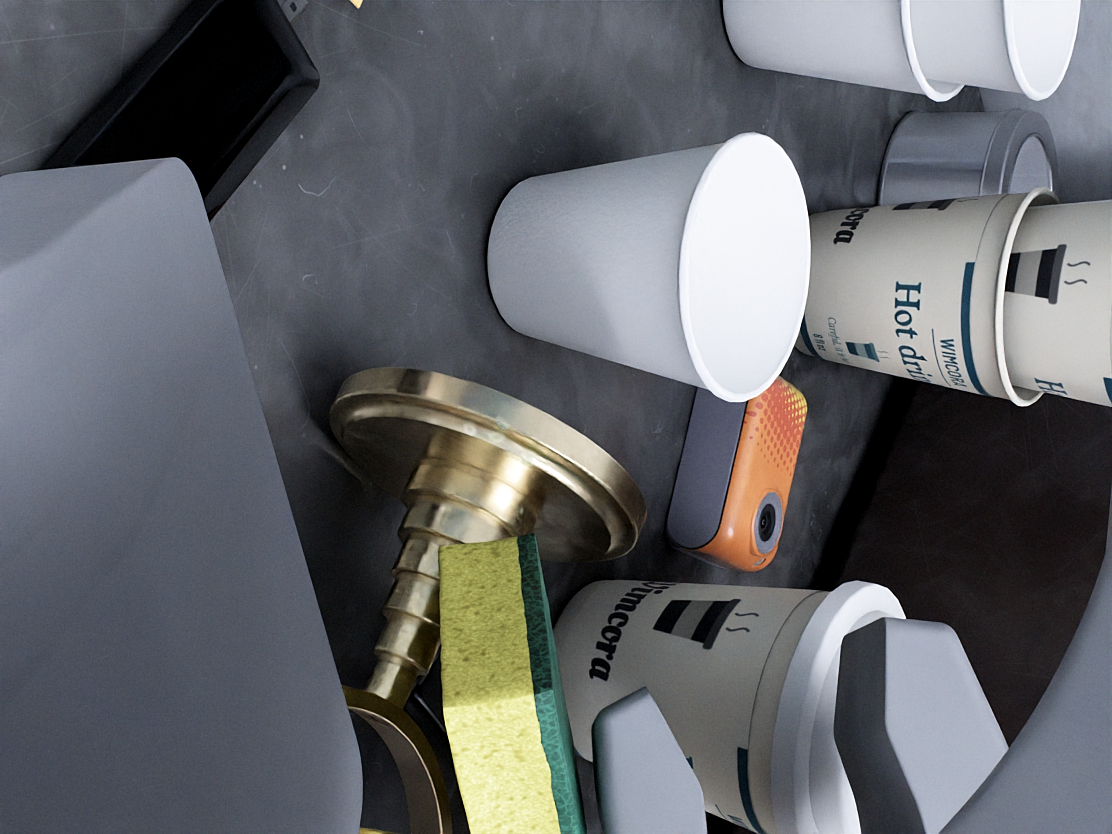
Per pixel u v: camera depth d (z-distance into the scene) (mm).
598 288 421
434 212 430
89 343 84
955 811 337
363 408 373
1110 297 529
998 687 591
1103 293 531
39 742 83
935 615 622
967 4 490
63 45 324
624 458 527
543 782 324
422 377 359
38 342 78
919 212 586
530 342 475
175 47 337
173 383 96
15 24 314
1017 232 560
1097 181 793
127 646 88
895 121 688
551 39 467
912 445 682
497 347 461
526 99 460
